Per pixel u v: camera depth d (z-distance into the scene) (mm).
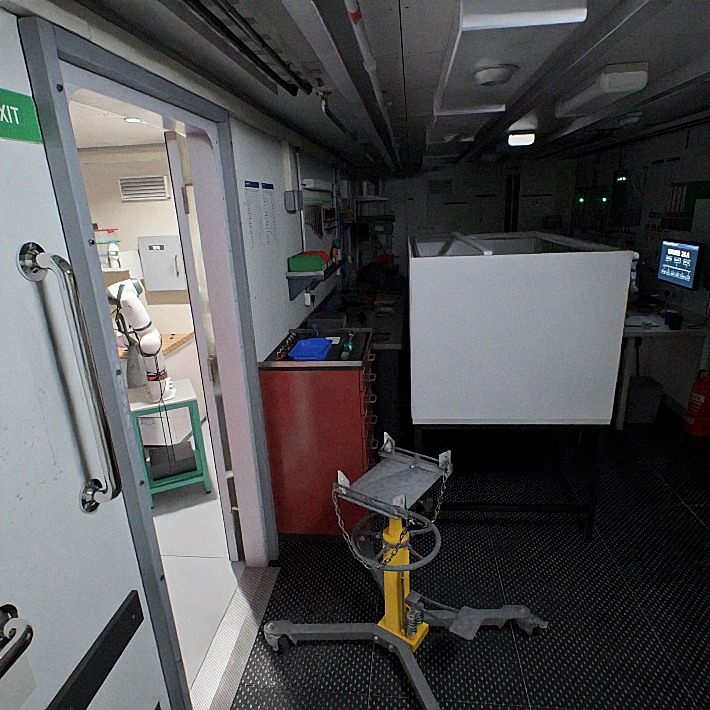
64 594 1016
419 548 2478
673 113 3130
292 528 2531
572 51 1630
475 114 2246
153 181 3529
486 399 2244
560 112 2445
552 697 1710
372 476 1777
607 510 2708
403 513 1523
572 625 1993
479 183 6280
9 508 879
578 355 2139
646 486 2912
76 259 1035
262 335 2370
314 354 2400
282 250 2749
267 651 1938
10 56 889
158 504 2953
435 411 2287
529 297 2080
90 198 3622
